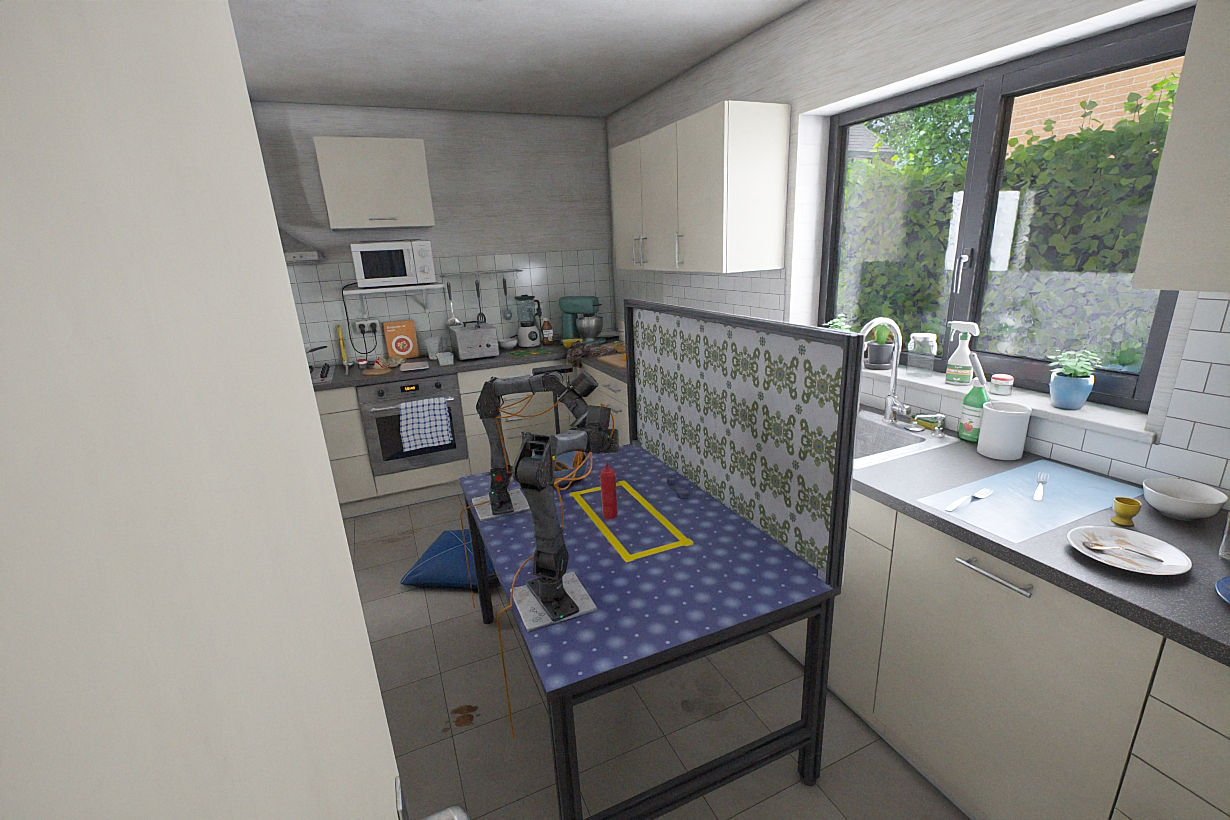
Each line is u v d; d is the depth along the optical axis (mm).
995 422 1679
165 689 127
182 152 217
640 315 2322
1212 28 1003
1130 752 1114
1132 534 1228
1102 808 1171
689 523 1829
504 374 3674
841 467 1353
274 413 302
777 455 1624
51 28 129
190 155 228
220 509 186
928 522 1412
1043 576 1174
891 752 1764
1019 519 1347
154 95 196
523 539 1781
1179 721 1023
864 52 2047
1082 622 1147
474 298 4030
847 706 1944
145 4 204
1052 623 1202
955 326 1949
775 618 1406
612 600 1452
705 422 1974
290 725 224
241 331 261
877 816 1573
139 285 153
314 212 3498
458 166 3770
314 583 329
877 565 1631
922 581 1495
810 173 2485
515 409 3768
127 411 133
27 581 88
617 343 3810
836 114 2416
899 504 1486
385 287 3476
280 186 3392
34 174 111
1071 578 1125
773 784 1680
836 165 2471
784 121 2422
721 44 2687
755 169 2424
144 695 117
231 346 238
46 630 91
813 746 1618
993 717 1368
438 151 3697
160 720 122
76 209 126
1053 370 1669
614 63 2887
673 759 1777
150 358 152
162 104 203
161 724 122
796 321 2671
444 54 2632
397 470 3526
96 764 97
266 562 232
